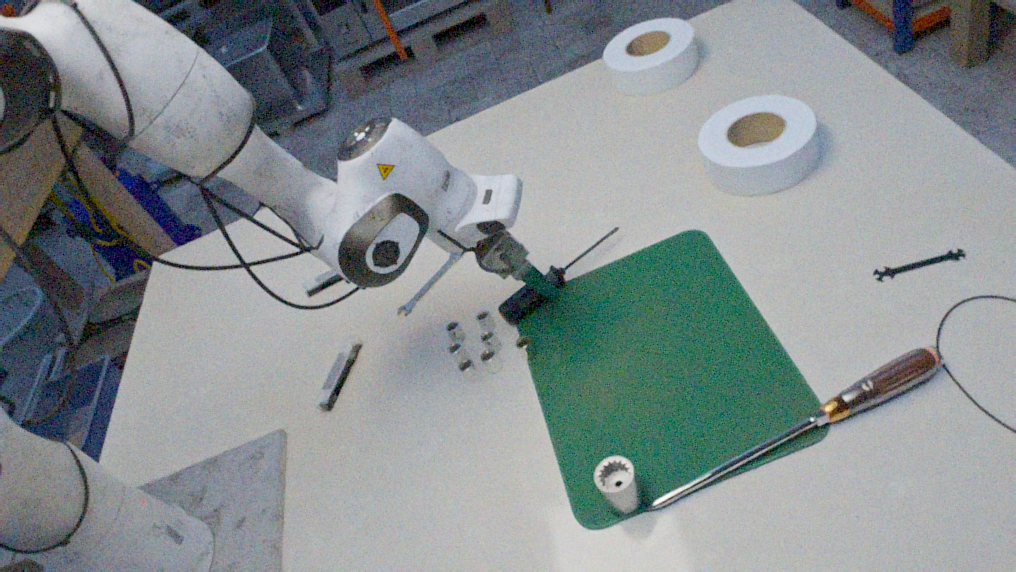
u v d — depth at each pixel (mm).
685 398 833
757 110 1055
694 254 978
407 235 812
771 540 697
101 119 641
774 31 1273
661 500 750
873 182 958
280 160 833
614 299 974
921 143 975
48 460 728
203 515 953
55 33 591
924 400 737
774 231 961
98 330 2285
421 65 3326
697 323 899
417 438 936
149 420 1152
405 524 854
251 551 886
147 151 670
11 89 544
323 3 3111
